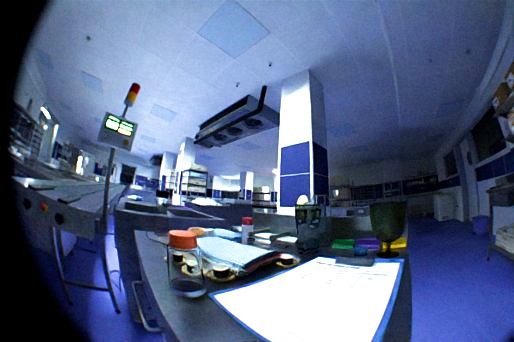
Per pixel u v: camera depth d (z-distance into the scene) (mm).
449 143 3666
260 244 513
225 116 2664
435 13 847
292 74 2095
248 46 1606
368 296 163
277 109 2955
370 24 1293
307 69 1983
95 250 684
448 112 2436
